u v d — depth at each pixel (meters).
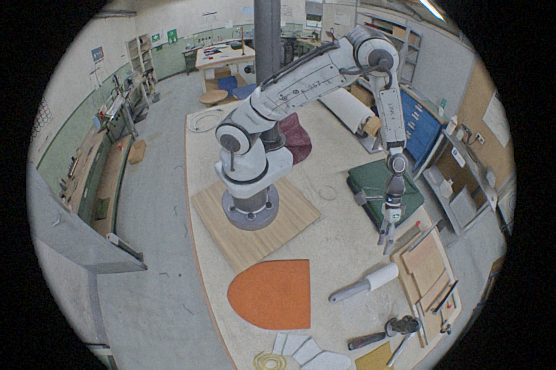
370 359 0.271
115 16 1.102
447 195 1.362
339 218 0.585
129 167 1.974
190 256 1.361
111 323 0.767
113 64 1.791
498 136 0.523
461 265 1.031
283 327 0.380
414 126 1.644
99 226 1.252
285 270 0.482
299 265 0.490
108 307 0.874
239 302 0.424
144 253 1.327
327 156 0.751
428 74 1.296
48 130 0.546
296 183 0.670
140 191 1.741
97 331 0.607
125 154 1.930
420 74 1.434
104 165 1.797
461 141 1.085
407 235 0.527
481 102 0.636
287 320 0.391
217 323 0.386
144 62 3.111
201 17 2.986
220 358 0.832
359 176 0.612
